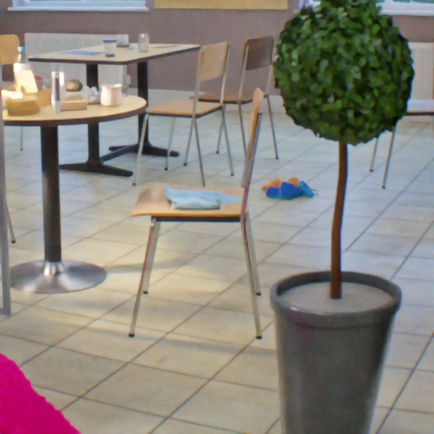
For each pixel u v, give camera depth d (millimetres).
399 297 2266
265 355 2993
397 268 3783
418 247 4049
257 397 2679
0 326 3347
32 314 3468
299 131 7124
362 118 2141
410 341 2996
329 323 2193
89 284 3767
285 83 2237
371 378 2252
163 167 6015
